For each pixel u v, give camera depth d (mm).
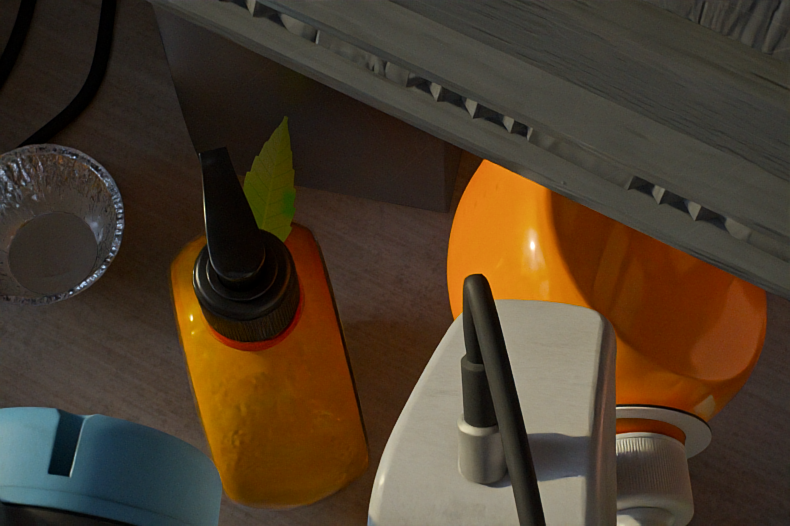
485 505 366
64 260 725
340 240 726
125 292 720
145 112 751
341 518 682
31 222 732
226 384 589
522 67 259
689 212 266
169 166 741
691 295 519
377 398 700
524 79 259
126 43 764
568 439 370
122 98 754
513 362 391
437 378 390
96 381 705
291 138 674
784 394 697
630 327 498
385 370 704
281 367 588
